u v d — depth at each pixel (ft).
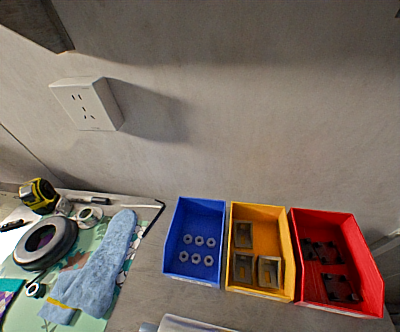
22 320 0.997
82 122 1.039
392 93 0.733
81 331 0.934
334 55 0.678
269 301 0.938
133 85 0.928
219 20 0.667
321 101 0.808
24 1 0.667
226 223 1.272
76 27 0.779
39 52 0.895
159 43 0.762
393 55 0.646
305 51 0.686
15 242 1.354
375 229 1.448
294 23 0.634
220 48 0.733
